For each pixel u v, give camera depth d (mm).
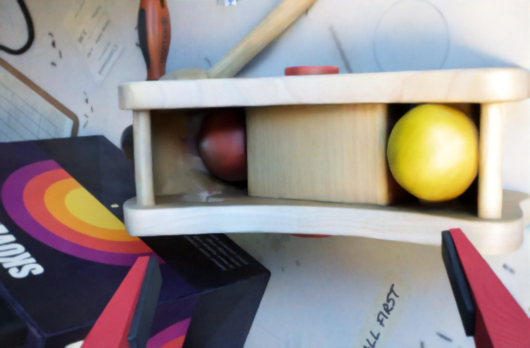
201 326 547
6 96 800
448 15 449
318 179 408
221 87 395
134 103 395
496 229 333
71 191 588
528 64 420
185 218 407
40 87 760
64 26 717
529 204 403
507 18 424
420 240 364
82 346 159
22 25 768
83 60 704
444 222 352
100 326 165
